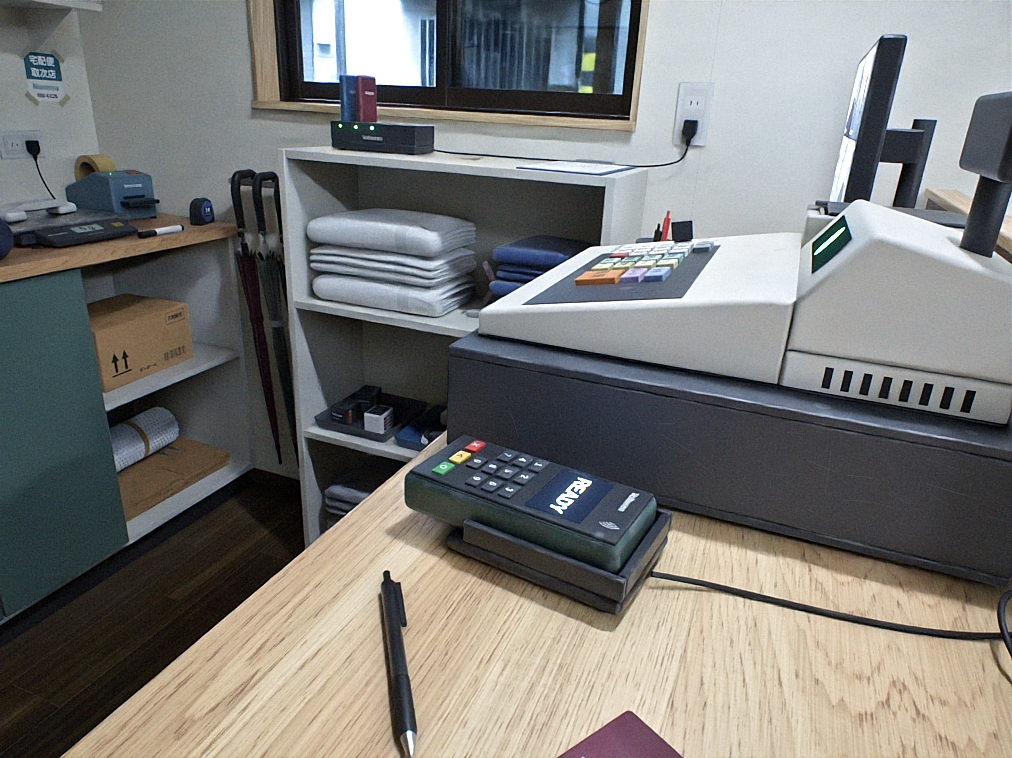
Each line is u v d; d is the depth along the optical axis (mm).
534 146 1559
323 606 425
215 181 1933
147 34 1861
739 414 494
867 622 431
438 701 362
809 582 470
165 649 1582
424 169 1363
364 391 1824
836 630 427
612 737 345
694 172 1449
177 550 1922
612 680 381
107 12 1888
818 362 496
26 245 1539
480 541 459
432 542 492
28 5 1713
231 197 1930
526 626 417
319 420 1713
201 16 1780
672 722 357
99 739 332
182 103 1890
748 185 1417
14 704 1423
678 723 356
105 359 1702
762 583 466
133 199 1866
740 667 394
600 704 365
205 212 1862
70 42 1927
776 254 658
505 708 360
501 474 486
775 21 1308
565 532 433
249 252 1969
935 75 1242
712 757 338
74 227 1593
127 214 1740
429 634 407
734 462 507
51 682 1480
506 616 425
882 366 482
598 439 543
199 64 1829
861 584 471
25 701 1431
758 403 487
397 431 1709
